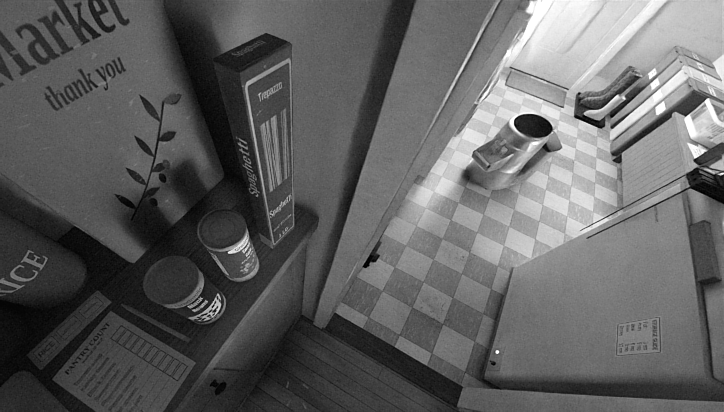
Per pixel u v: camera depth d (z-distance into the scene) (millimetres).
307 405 1137
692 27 1679
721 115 1408
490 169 1566
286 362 1211
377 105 251
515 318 1185
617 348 691
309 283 834
